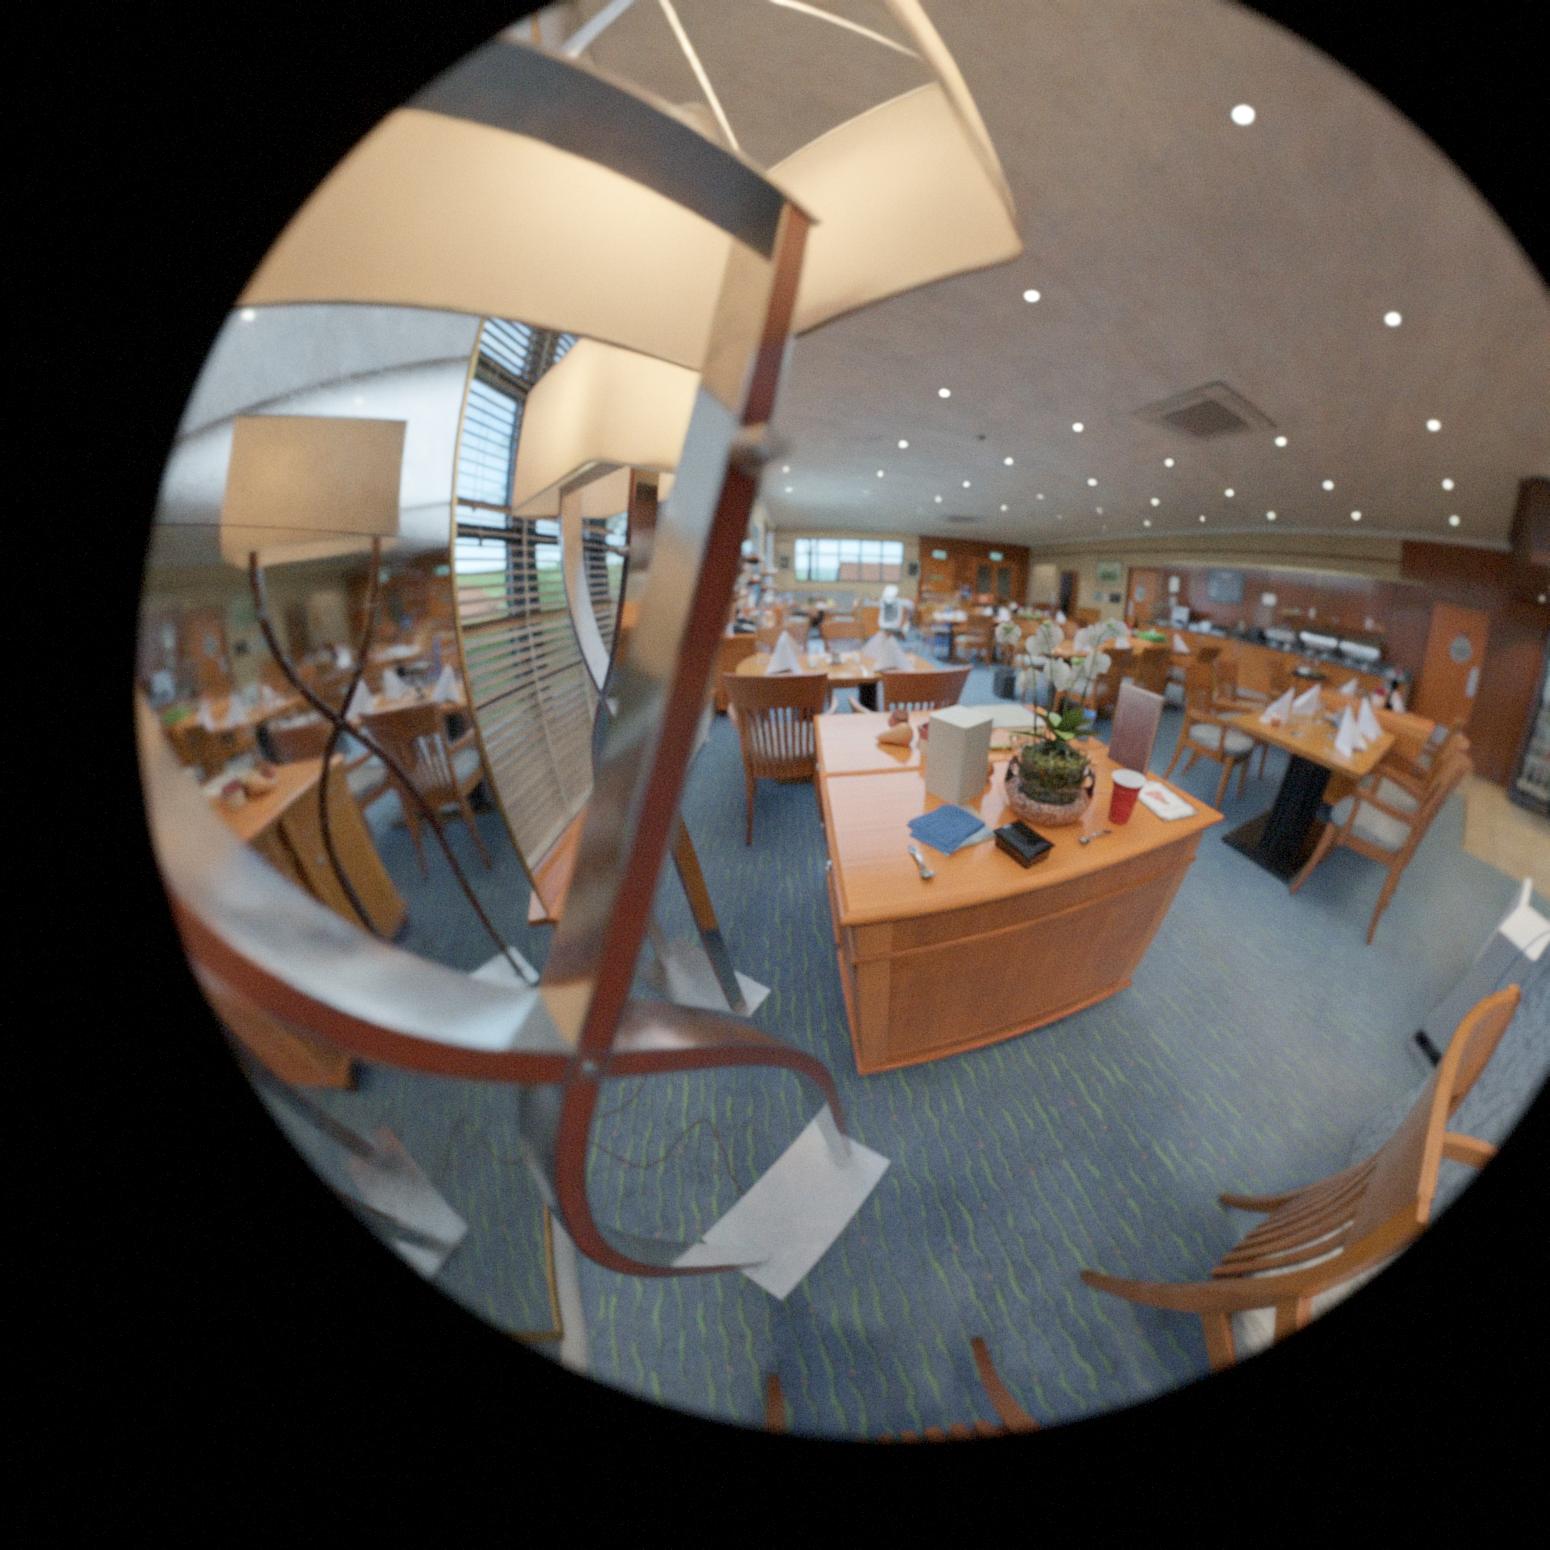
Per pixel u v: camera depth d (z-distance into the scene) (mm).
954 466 4874
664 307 198
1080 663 800
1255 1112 403
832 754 1099
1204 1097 521
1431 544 1995
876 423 3489
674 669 160
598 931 131
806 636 3231
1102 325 1532
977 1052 837
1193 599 6588
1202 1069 610
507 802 854
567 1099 90
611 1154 363
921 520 9634
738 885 1511
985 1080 743
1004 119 417
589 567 1672
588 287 141
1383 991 498
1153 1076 646
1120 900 744
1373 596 3032
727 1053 201
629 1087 578
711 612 173
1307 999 667
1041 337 1795
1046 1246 258
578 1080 99
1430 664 2240
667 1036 165
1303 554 4122
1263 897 1231
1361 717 1334
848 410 3164
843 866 644
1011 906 643
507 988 108
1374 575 2974
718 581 174
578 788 1350
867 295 191
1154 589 7686
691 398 545
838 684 3307
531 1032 94
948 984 676
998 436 3636
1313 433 1718
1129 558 8295
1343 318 626
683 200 105
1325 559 3754
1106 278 1142
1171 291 1075
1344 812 1045
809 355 2165
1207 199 479
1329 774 1502
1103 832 720
